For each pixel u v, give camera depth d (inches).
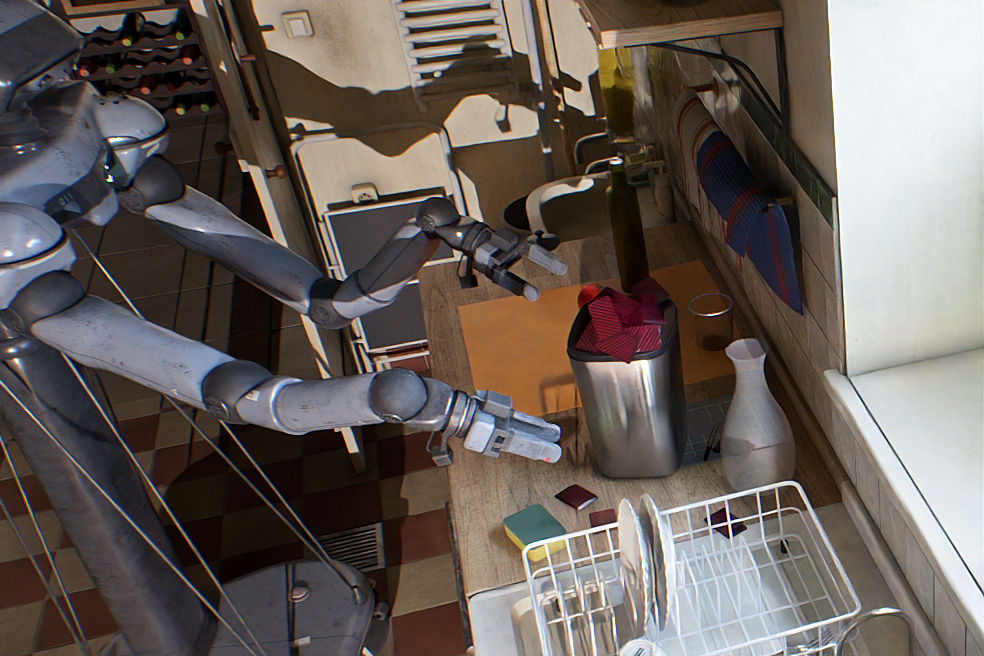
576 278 105.78
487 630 72.52
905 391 75.43
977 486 68.10
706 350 96.72
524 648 72.22
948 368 77.49
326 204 142.84
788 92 74.60
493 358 95.67
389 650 119.55
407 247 89.95
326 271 142.92
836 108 66.66
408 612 123.69
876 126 68.15
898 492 67.71
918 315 76.27
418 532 133.37
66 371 88.04
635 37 69.09
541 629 66.56
